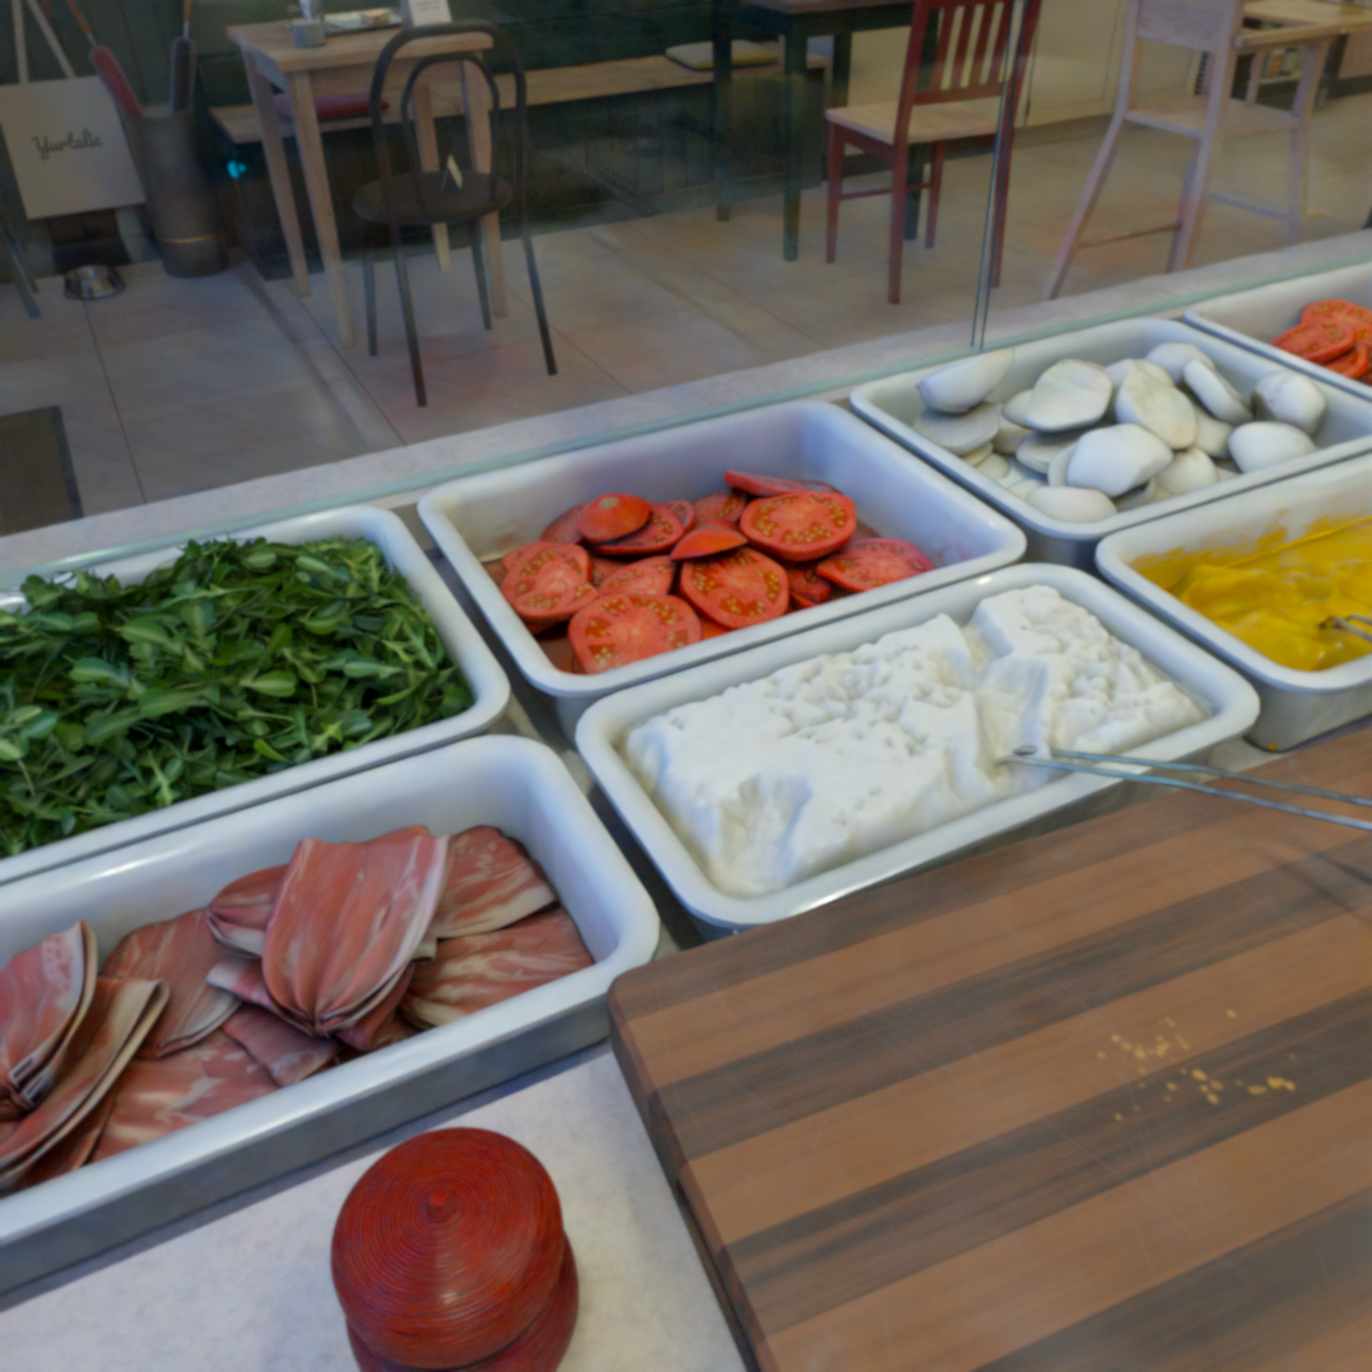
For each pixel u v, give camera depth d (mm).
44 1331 392
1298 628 691
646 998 449
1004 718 623
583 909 546
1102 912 477
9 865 539
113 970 523
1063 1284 361
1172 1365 343
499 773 597
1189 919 473
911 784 566
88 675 608
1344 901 479
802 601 759
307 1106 438
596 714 615
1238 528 771
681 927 586
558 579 763
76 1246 443
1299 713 649
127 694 603
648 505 821
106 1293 402
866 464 860
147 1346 388
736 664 647
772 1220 380
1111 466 806
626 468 861
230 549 713
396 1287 330
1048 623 675
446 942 542
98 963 548
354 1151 495
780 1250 372
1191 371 902
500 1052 491
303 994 475
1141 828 514
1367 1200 380
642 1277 402
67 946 514
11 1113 444
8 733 569
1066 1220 377
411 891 512
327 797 571
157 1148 425
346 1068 451
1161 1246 370
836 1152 398
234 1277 405
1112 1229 375
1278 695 646
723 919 505
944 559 802
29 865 539
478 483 821
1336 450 826
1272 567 777
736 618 735
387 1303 328
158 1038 490
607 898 519
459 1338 325
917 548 801
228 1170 457
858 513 875
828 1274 366
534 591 760
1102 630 664
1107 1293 359
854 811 553
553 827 564
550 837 570
